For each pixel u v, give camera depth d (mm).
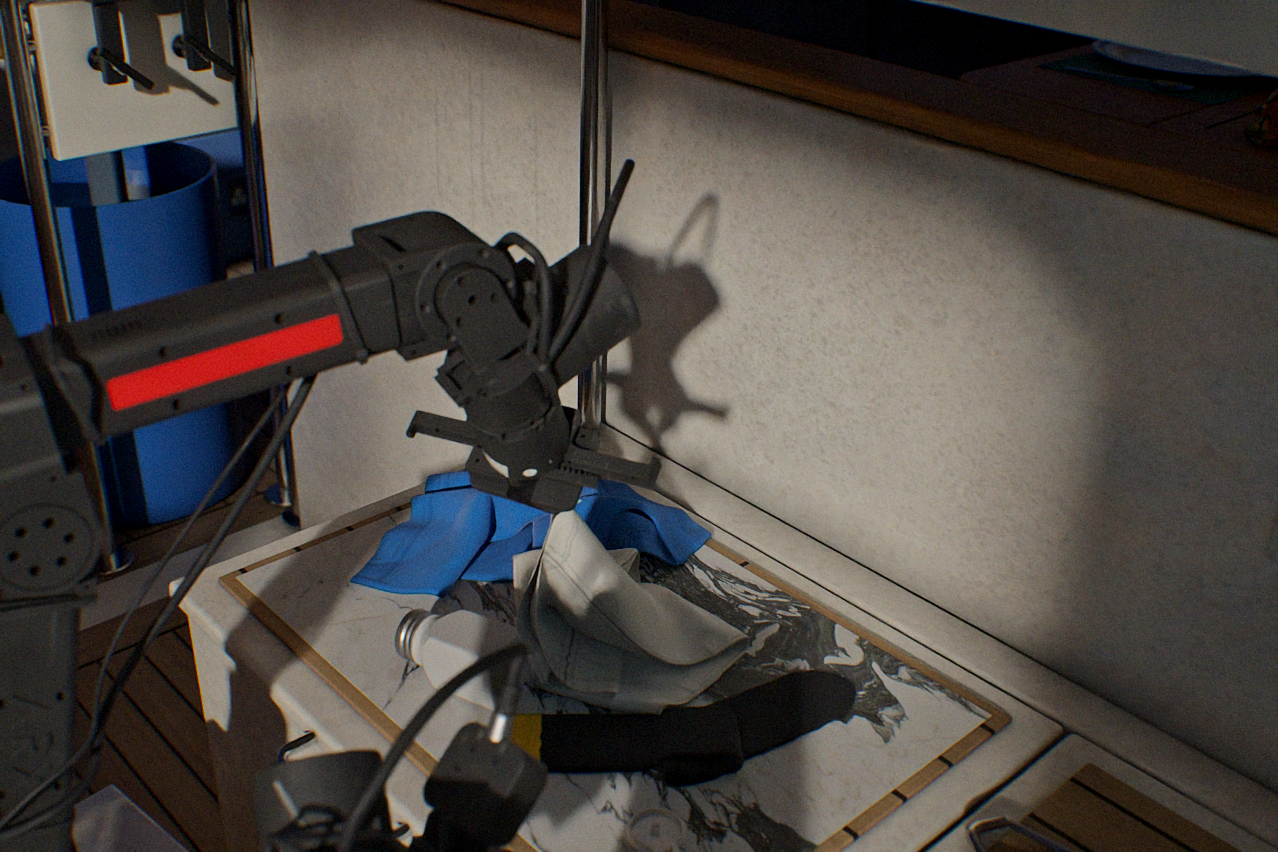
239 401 2183
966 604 1100
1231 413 875
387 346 726
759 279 1164
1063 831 883
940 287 1022
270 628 1056
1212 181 845
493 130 1386
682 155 1189
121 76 1678
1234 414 874
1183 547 932
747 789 910
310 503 2009
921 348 1054
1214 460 894
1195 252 860
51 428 647
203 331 668
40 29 1643
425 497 1182
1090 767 938
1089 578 1000
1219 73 1812
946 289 1019
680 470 1303
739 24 2171
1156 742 971
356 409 1804
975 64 2631
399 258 707
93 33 1690
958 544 1087
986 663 1049
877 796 907
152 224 1889
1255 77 1830
